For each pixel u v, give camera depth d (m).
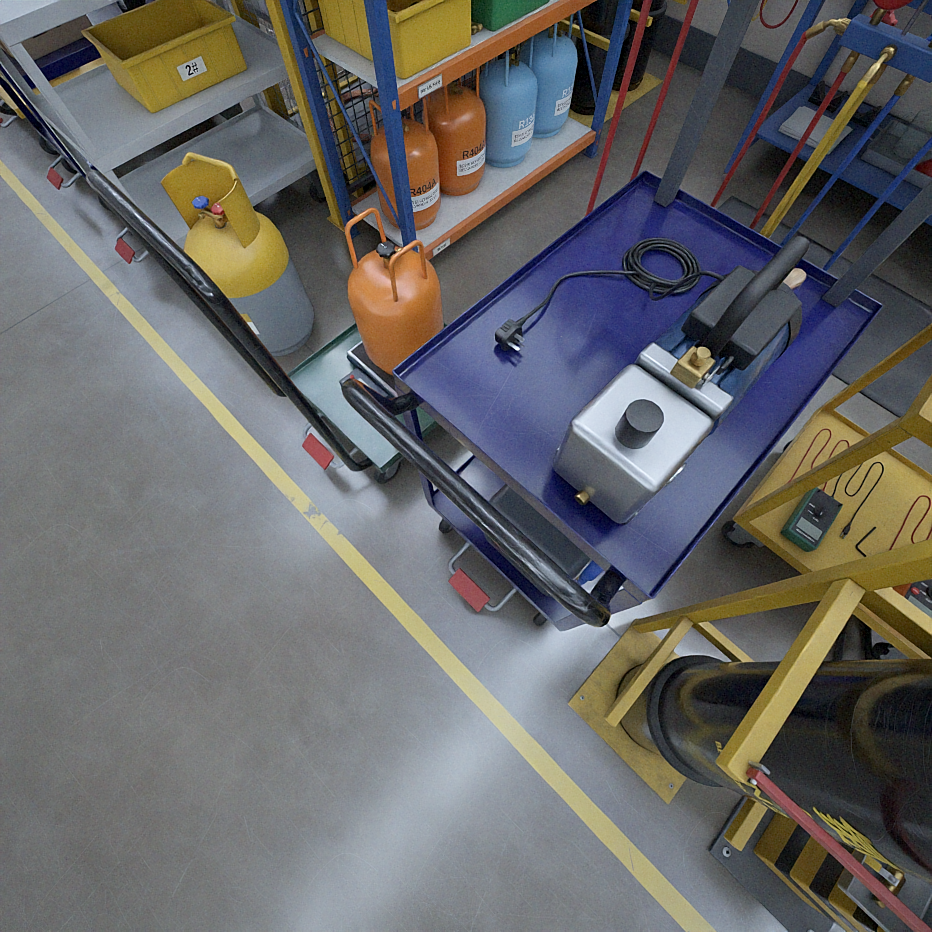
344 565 1.413
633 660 1.294
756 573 1.392
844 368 1.682
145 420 1.624
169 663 1.304
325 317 1.801
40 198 2.108
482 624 1.342
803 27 1.580
